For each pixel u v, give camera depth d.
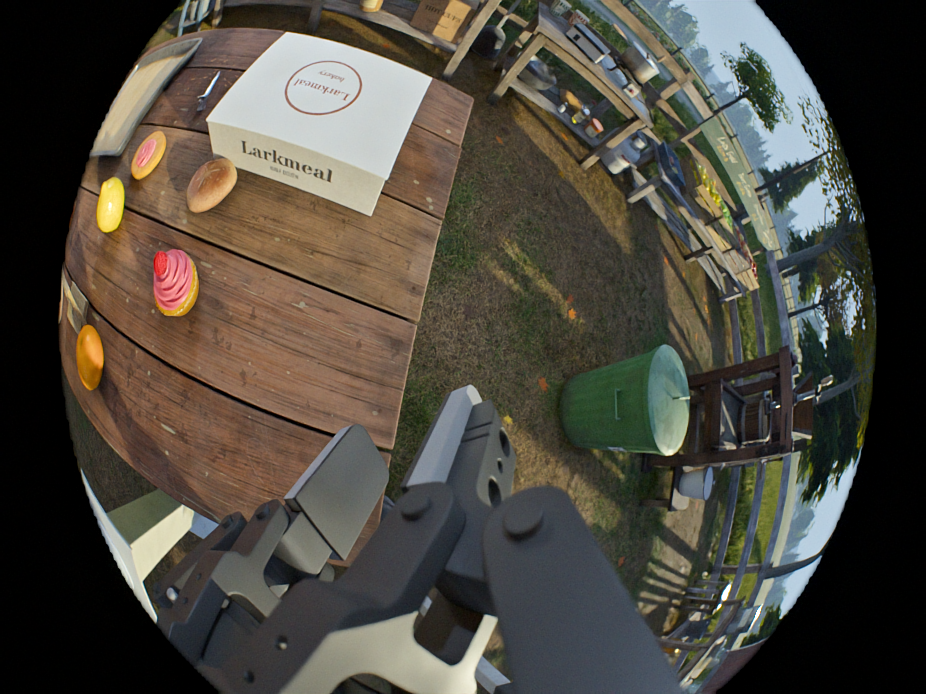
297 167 0.308
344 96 0.311
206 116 0.281
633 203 2.526
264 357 0.294
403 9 1.529
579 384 1.567
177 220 0.255
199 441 0.236
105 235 0.171
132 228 0.209
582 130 2.044
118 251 0.193
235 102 0.241
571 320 1.801
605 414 1.329
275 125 0.264
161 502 0.429
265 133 0.257
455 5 1.358
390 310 0.374
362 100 0.321
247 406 0.275
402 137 0.336
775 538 1.628
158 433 0.207
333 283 0.347
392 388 0.355
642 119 1.635
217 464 0.242
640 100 1.578
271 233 0.320
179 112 0.252
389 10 1.469
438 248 1.487
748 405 1.619
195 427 0.237
